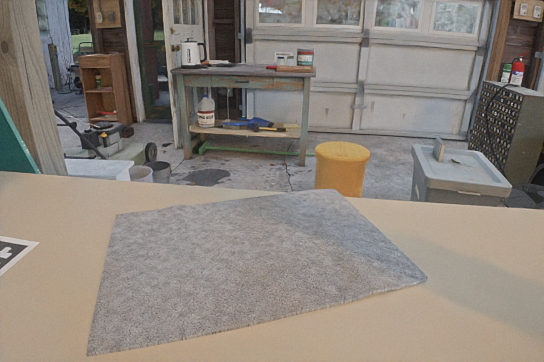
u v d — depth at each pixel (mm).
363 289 322
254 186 2496
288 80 2608
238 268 351
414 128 3747
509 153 2223
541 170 2267
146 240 394
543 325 277
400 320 293
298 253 377
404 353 260
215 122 3192
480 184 1576
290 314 295
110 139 2562
